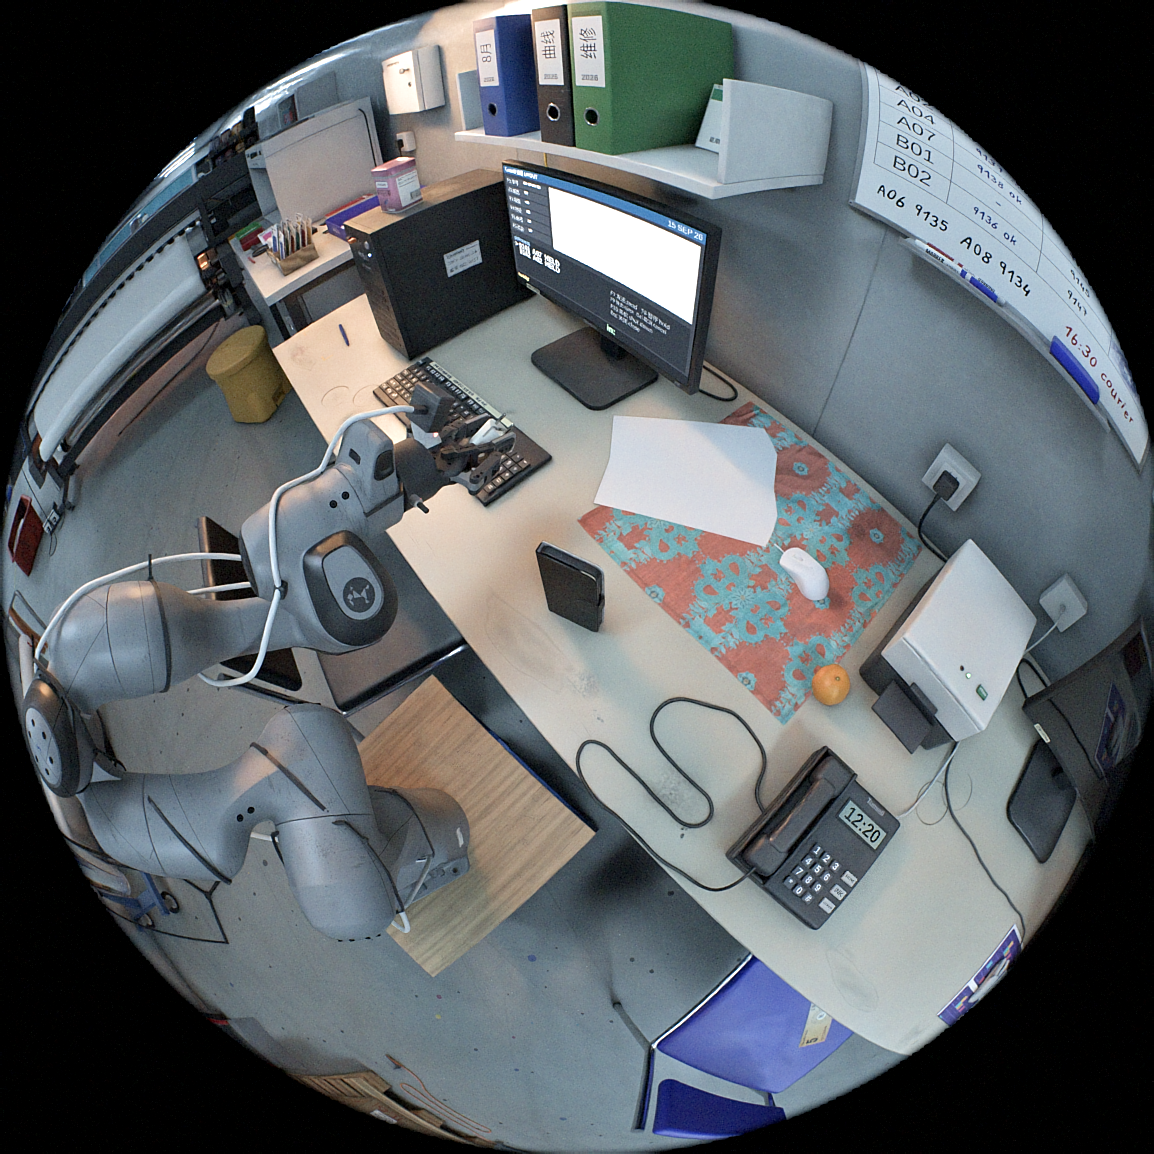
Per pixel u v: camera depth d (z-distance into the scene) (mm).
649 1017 998
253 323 2466
